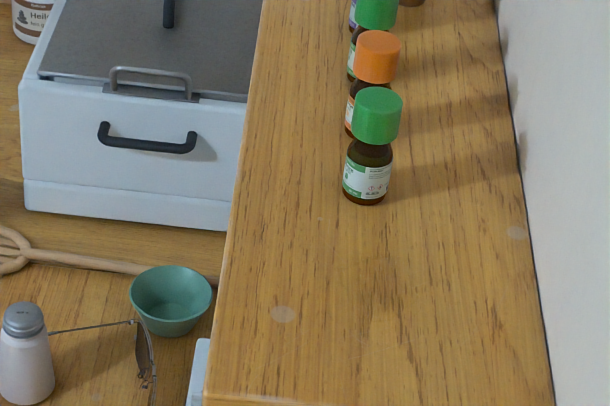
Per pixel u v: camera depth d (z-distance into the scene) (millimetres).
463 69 767
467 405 542
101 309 1365
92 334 1333
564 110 601
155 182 1435
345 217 638
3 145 1582
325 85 736
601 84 535
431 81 752
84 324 1344
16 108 1650
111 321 1352
